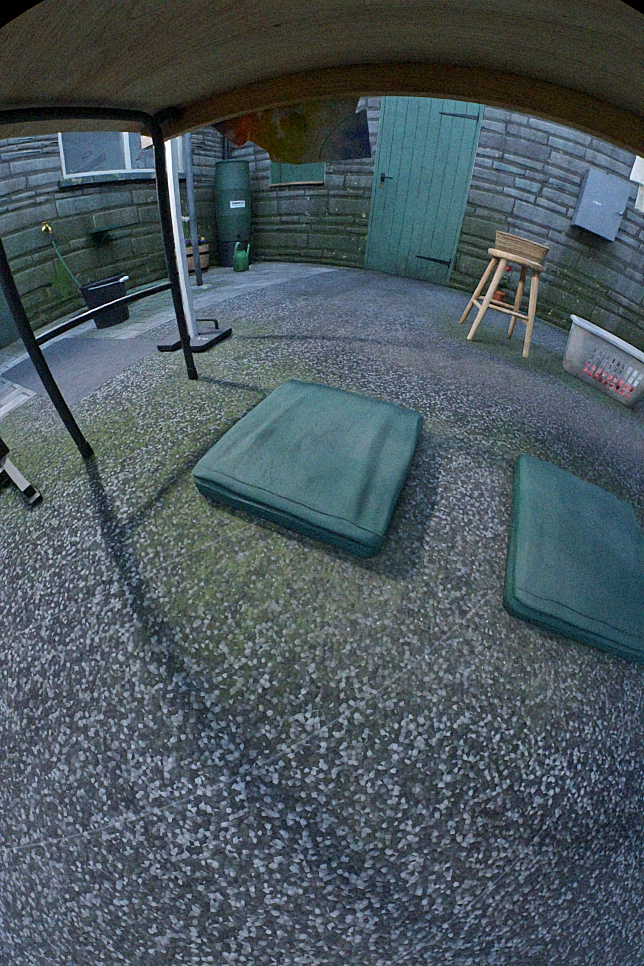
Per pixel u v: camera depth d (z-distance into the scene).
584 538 0.410
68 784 0.177
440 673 0.327
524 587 0.353
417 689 0.314
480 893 0.134
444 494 0.530
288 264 2.734
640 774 0.188
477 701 0.301
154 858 0.149
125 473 0.513
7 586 0.324
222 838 0.183
